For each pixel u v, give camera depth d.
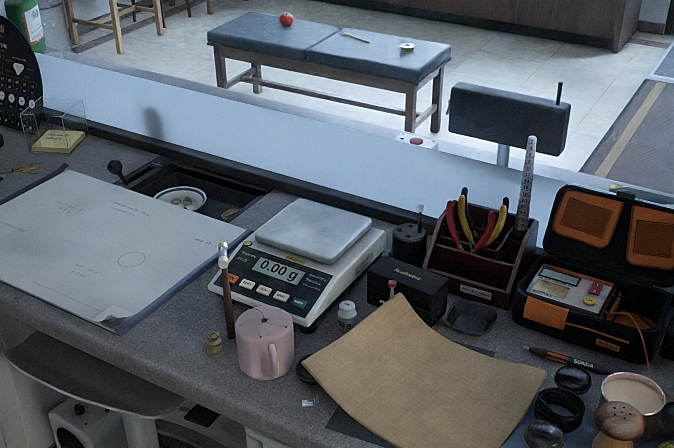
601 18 5.036
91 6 5.551
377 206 1.504
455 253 1.313
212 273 1.370
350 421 1.075
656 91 4.559
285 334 1.118
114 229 1.481
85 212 1.534
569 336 1.190
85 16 5.528
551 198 1.327
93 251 1.420
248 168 1.639
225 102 1.608
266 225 1.332
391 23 5.659
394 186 1.485
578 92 4.570
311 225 1.331
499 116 1.410
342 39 4.004
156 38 5.444
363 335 1.188
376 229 1.352
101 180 1.642
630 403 1.034
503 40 5.330
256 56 4.081
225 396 1.121
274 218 1.351
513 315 1.241
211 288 1.269
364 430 1.061
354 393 1.101
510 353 1.188
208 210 1.657
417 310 1.236
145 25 5.684
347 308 1.212
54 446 2.265
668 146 3.970
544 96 4.527
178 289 1.323
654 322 1.232
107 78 1.757
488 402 1.093
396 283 1.236
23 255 1.411
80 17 5.493
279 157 1.601
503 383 1.114
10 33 1.832
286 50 3.935
